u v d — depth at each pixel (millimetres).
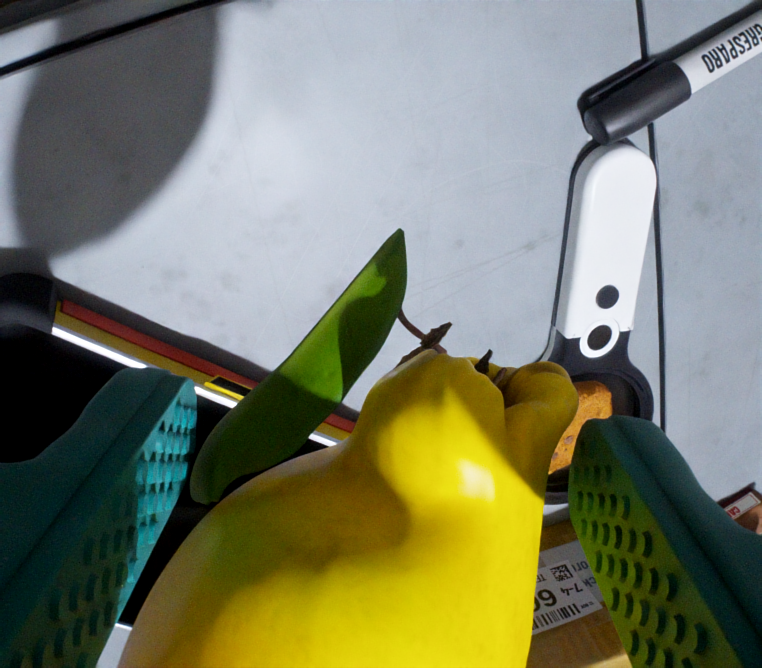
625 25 311
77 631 64
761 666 56
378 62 289
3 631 51
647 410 399
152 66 265
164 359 297
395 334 348
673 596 72
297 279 321
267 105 284
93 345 270
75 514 68
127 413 91
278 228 308
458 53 297
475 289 349
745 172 366
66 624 62
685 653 68
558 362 366
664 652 71
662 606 75
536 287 359
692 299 393
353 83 290
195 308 313
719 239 380
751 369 433
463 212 330
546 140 326
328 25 277
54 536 64
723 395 436
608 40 312
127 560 81
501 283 352
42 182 271
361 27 281
